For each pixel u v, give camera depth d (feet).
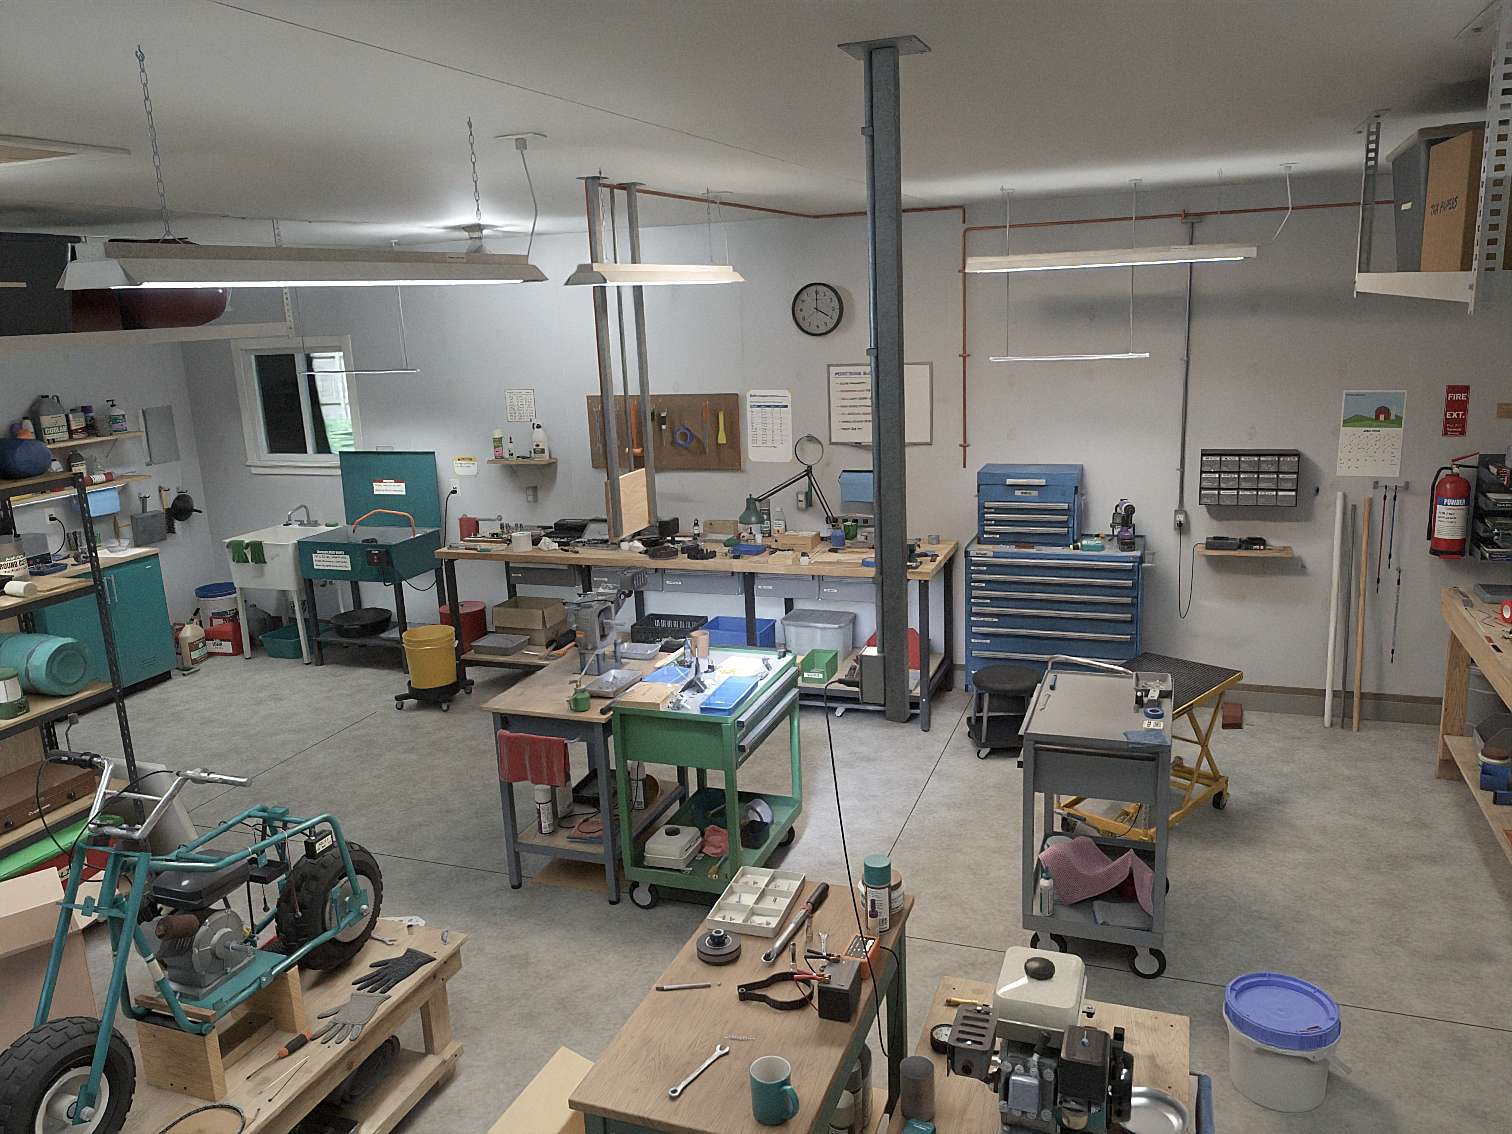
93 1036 8.352
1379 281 10.247
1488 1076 10.959
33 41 5.712
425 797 18.382
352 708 22.700
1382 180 17.890
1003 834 16.235
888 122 6.808
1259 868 14.980
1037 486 19.738
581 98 8.014
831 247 21.184
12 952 11.320
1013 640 20.042
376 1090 10.908
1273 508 19.527
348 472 26.085
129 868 8.714
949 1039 7.174
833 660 20.980
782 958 8.820
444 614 24.702
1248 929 13.601
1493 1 6.348
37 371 23.844
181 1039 9.185
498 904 14.978
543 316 23.618
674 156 11.504
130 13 5.283
